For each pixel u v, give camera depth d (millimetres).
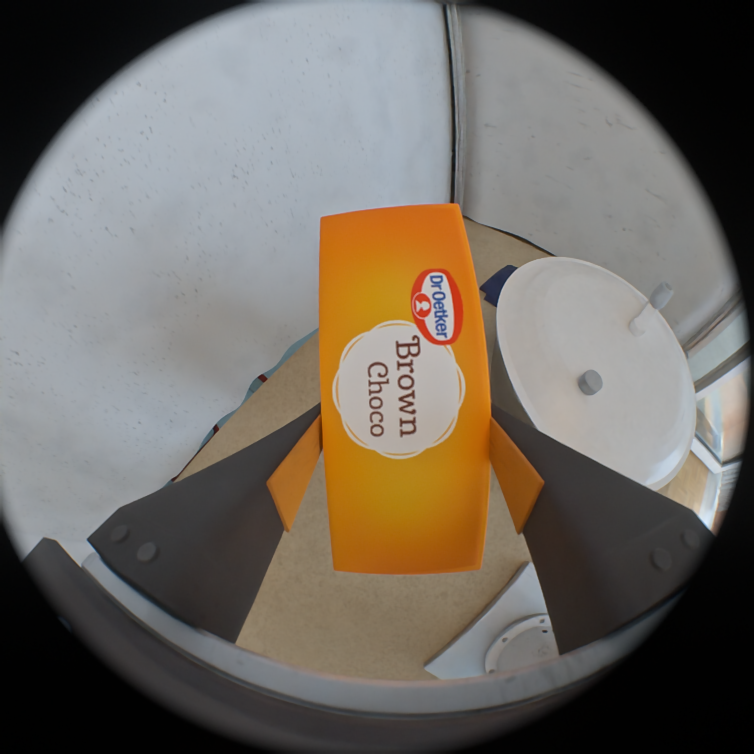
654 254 246
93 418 208
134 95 69
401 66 205
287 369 441
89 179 95
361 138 277
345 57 159
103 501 262
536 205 412
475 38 156
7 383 89
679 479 606
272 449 65
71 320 150
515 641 156
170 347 269
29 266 82
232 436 399
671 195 141
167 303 247
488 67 204
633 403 140
